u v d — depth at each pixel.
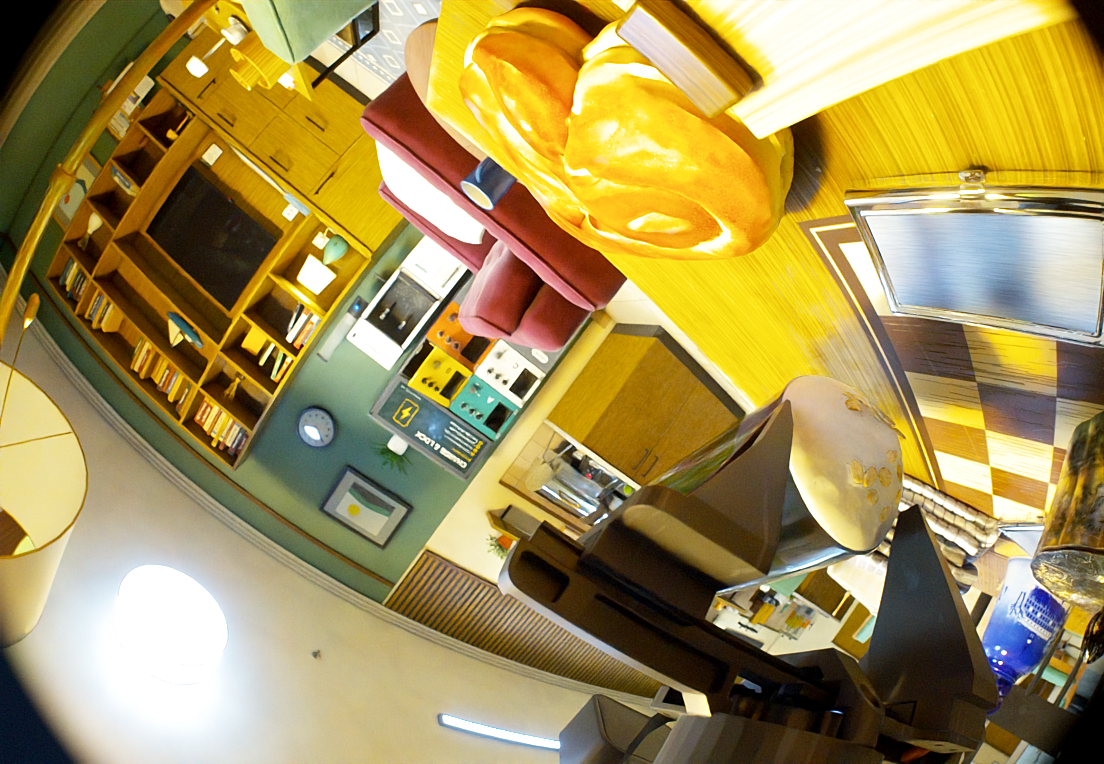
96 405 1.865
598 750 0.106
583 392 2.896
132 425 2.050
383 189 1.400
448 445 2.580
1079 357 0.077
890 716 0.075
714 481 0.080
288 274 2.385
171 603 1.104
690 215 0.131
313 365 2.530
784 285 0.204
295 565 2.555
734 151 0.106
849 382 0.233
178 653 0.937
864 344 0.191
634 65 0.105
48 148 1.342
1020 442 0.134
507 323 1.091
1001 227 0.074
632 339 2.818
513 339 1.350
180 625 1.056
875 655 0.101
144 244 1.932
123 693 0.746
